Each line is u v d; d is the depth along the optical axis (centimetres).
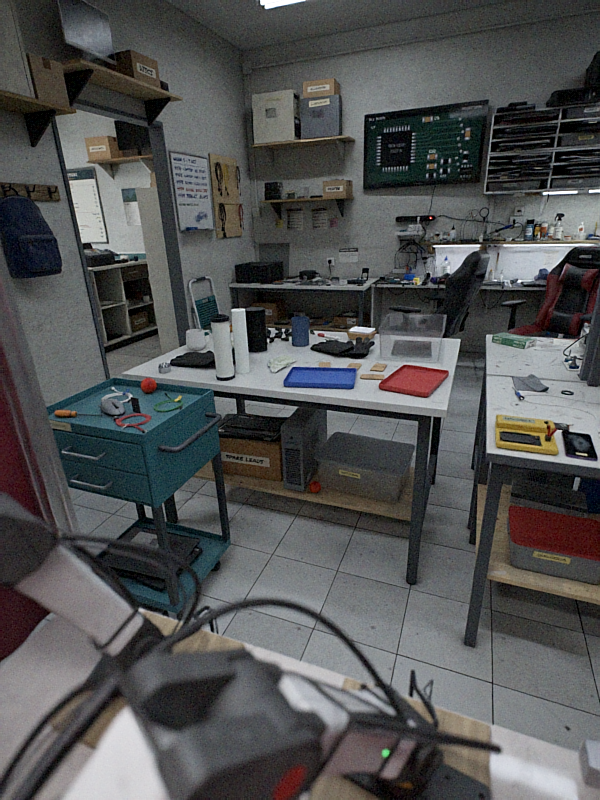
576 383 161.5
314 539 203.3
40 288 267.2
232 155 448.5
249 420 227.9
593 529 139.1
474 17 368.7
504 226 406.3
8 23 212.0
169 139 358.9
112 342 513.0
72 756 60.2
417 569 174.2
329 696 37.3
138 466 131.2
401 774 45.3
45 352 275.2
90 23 264.3
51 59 257.6
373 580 179.3
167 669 29.3
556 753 58.7
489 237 422.4
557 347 204.6
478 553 135.7
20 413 67.5
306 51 421.5
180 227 382.4
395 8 363.4
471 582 176.7
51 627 79.7
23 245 234.1
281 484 213.4
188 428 146.5
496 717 129.2
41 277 267.1
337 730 35.1
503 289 395.4
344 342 200.1
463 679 140.0
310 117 420.0
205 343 212.2
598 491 160.7
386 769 43.5
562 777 56.2
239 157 461.4
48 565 47.1
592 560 129.7
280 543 201.6
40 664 73.0
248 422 225.7
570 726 126.3
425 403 143.8
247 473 220.1
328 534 206.2
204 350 211.7
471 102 383.8
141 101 326.2
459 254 438.9
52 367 281.0
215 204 426.9
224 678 31.6
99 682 30.0
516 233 415.1
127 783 24.6
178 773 23.6
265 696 31.4
